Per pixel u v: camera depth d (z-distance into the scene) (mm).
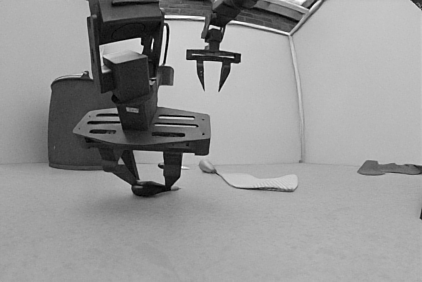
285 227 120
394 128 394
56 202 129
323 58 762
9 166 242
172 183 209
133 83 125
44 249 53
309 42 858
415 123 302
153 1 92
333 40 660
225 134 918
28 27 263
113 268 61
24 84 326
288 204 181
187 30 935
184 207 178
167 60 901
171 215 151
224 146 912
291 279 58
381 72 426
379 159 461
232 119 930
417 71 263
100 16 74
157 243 96
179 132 159
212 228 125
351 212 126
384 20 336
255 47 995
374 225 87
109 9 75
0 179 131
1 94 230
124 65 110
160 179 362
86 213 123
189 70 916
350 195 182
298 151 980
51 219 91
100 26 80
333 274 53
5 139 264
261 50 1000
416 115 296
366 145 531
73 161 376
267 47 1009
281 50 1026
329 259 66
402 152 357
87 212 126
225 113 927
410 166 261
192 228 124
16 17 190
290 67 1023
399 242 53
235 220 142
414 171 231
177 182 335
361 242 72
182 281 61
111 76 118
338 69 666
